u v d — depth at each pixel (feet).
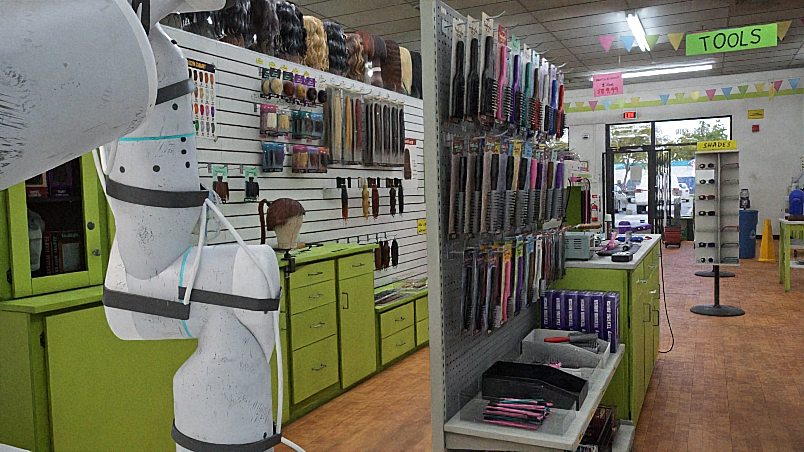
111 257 2.504
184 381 2.509
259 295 2.474
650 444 9.821
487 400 7.005
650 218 47.549
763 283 25.014
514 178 7.167
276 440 2.668
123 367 7.908
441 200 6.288
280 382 2.602
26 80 0.896
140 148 2.337
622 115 47.588
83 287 8.189
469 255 6.419
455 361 6.629
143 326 2.489
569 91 49.375
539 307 9.930
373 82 17.922
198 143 11.062
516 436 5.978
